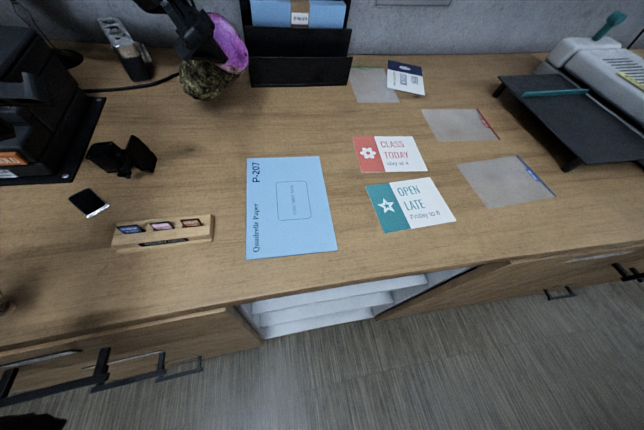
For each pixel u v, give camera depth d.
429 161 0.523
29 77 0.177
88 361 0.459
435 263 0.396
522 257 0.435
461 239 0.426
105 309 0.314
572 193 0.514
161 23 0.596
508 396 1.086
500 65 0.785
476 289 0.691
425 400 1.040
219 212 0.402
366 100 0.617
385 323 1.177
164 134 0.480
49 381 0.557
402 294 0.809
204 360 1.027
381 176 0.485
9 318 0.301
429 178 0.495
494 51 0.818
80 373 0.561
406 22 0.690
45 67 0.409
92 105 0.493
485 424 1.026
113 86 0.535
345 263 0.378
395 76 0.685
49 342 0.316
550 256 0.462
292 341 1.094
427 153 0.535
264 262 0.365
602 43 0.677
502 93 0.698
